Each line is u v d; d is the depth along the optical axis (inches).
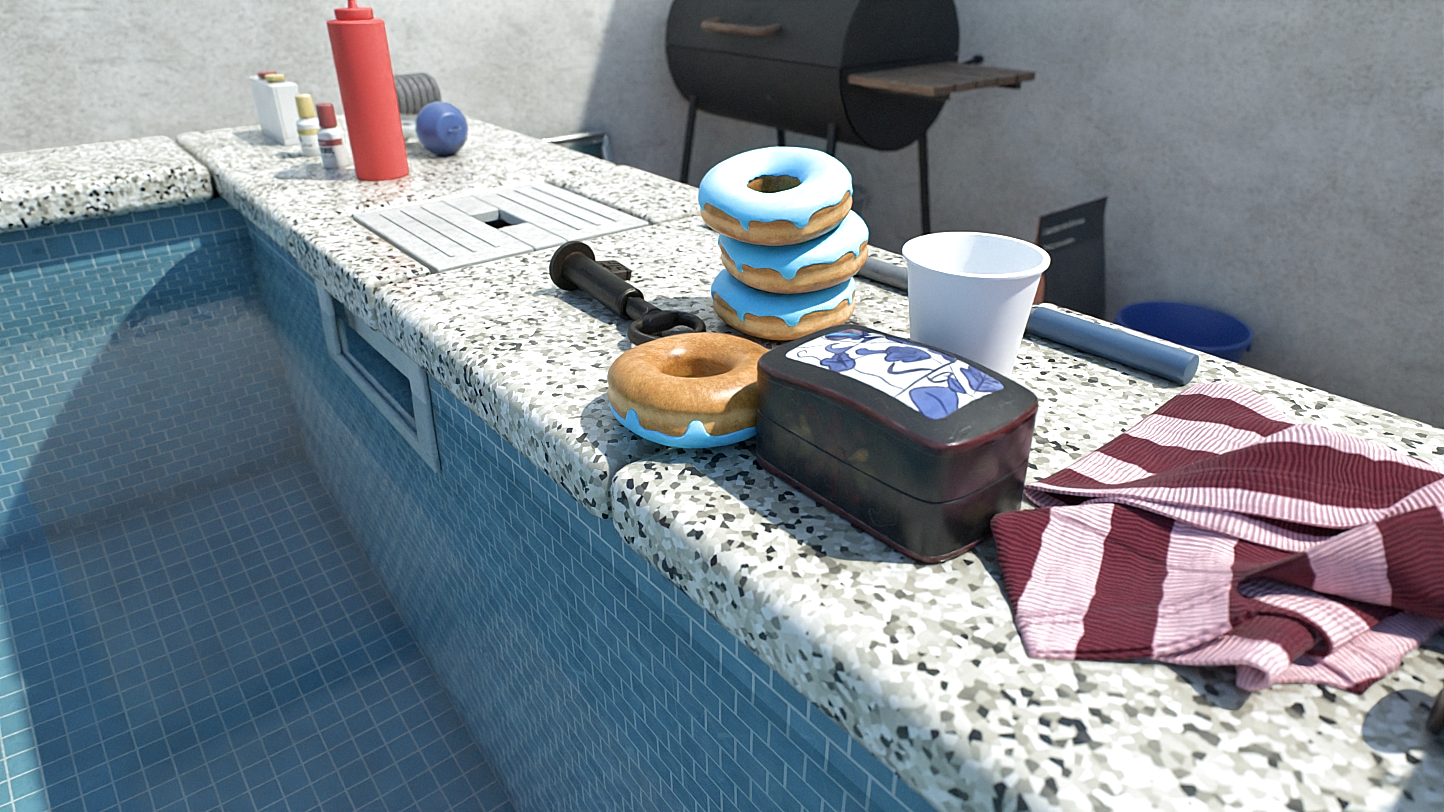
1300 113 72.95
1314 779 10.77
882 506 14.69
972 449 13.67
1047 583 13.74
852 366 15.27
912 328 17.84
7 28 64.04
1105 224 88.98
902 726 12.11
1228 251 80.52
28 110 66.38
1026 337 22.64
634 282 26.45
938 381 14.62
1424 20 65.08
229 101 74.20
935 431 13.69
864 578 14.20
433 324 23.76
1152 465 16.74
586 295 25.52
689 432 16.97
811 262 20.94
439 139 40.90
